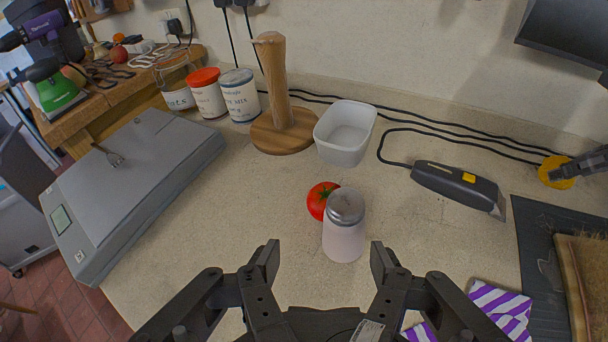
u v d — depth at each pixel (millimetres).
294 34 514
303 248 272
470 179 295
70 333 516
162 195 295
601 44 231
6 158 508
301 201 329
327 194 287
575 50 258
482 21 341
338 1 425
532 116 400
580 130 360
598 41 232
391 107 524
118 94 420
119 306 187
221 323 196
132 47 618
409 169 375
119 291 201
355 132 451
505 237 266
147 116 434
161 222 289
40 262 717
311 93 568
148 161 325
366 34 449
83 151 378
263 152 410
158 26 588
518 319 178
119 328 614
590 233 240
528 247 246
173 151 345
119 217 239
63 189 263
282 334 56
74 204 244
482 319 64
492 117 429
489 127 446
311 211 281
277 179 362
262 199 331
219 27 581
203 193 336
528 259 233
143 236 267
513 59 355
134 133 386
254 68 612
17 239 565
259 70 609
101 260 203
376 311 71
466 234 277
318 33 490
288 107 411
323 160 390
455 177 306
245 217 306
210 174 368
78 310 611
